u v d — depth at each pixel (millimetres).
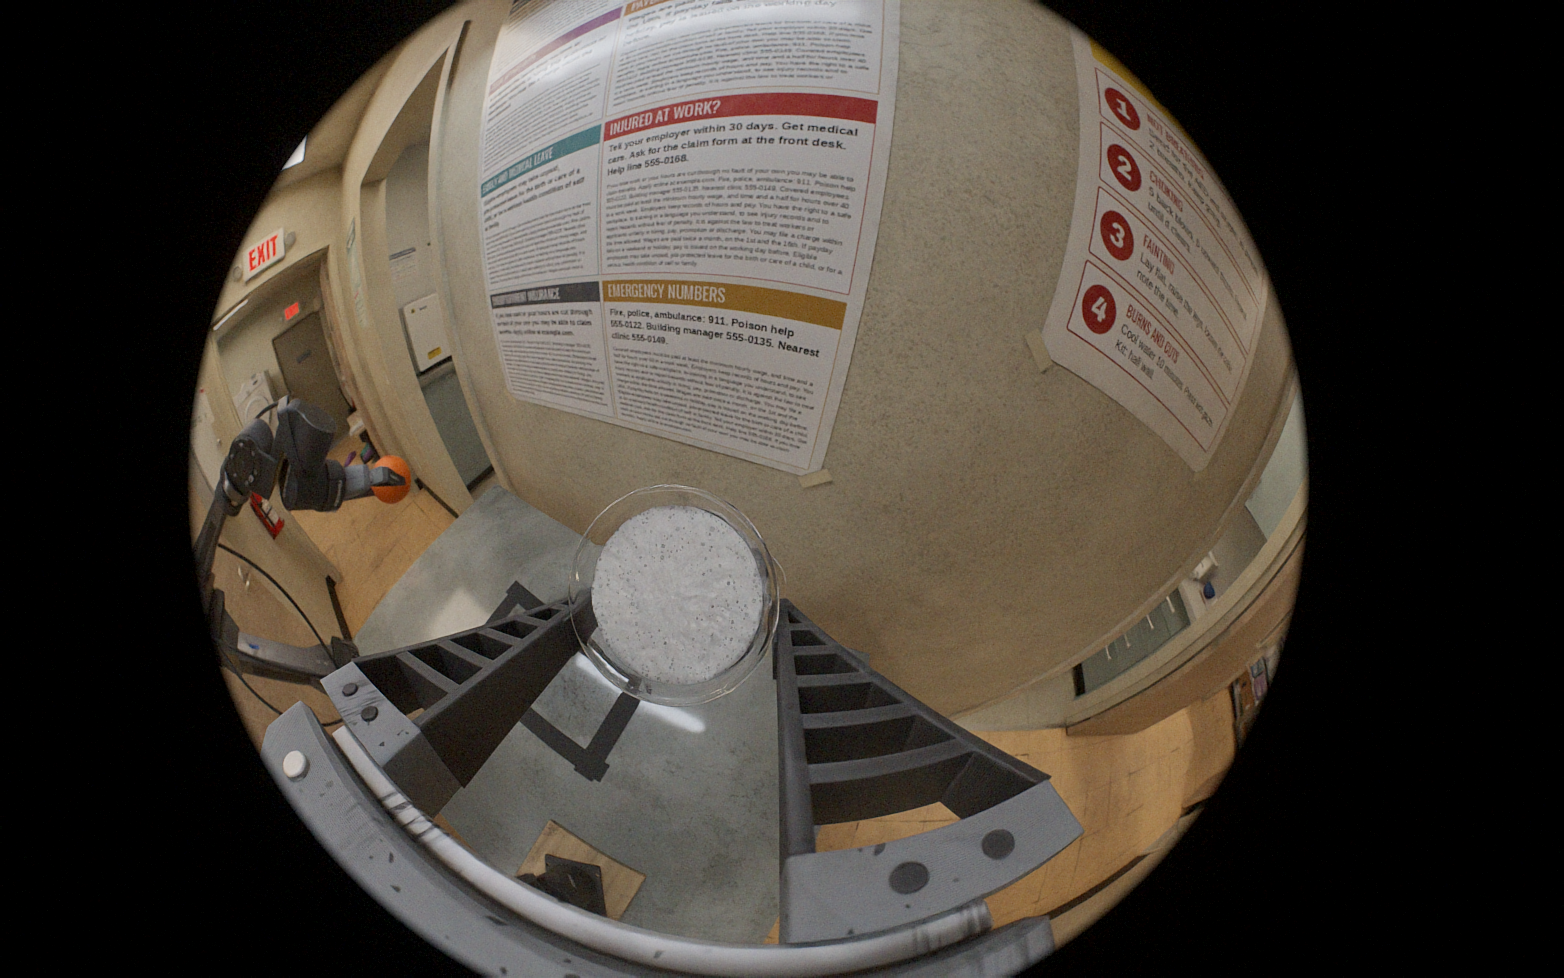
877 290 237
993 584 395
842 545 451
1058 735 736
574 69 106
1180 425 126
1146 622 577
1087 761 532
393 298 618
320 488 116
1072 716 752
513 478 721
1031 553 335
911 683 707
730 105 150
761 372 329
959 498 334
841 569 485
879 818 667
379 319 592
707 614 81
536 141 183
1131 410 169
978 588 411
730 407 369
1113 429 194
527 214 261
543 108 146
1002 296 191
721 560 86
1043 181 101
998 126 86
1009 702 964
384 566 1092
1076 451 233
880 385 293
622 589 86
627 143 189
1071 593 341
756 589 82
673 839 215
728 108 152
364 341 769
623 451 485
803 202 205
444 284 365
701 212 234
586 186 229
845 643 644
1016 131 80
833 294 253
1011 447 271
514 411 532
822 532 448
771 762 314
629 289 308
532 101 134
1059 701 883
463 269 342
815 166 179
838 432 343
